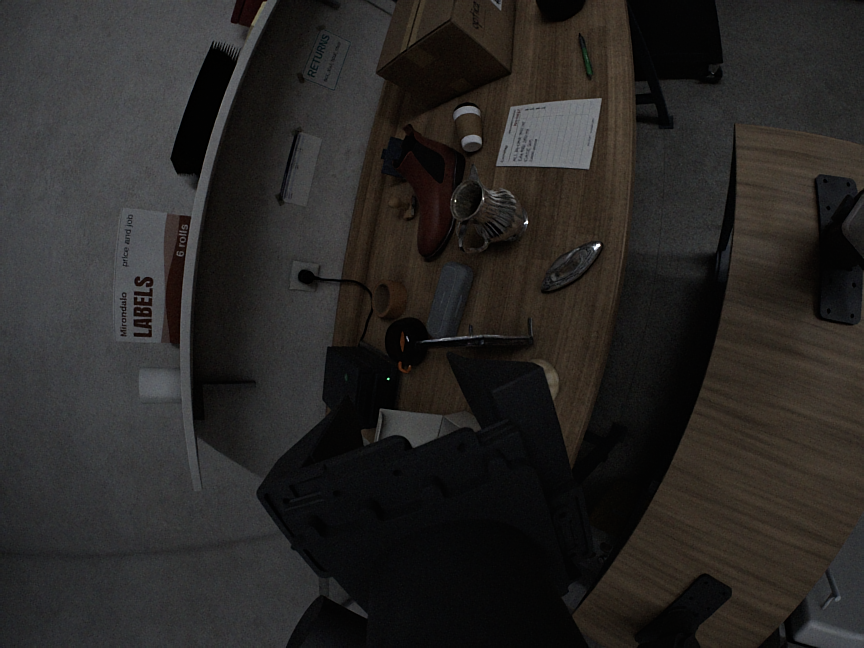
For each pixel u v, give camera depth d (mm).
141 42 347
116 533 498
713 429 306
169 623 395
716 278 757
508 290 558
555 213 488
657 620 280
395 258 834
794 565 152
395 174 791
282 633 526
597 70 404
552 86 478
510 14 519
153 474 597
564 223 475
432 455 81
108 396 503
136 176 468
